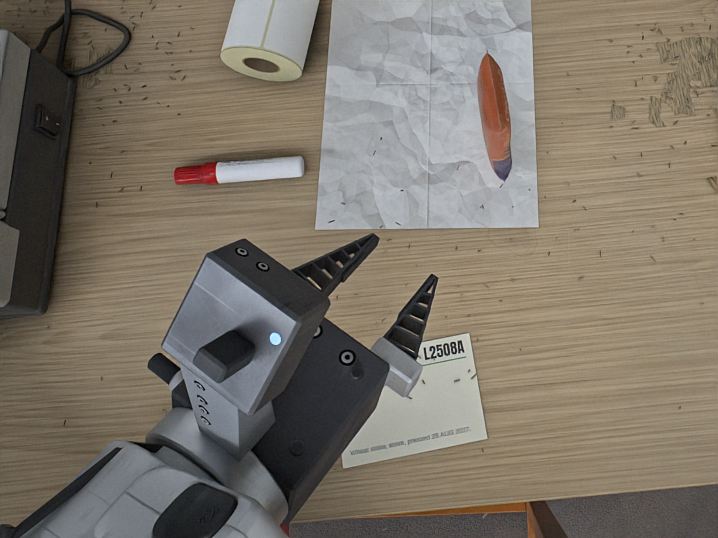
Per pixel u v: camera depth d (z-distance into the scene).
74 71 0.923
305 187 0.877
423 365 0.802
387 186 0.875
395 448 0.773
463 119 0.905
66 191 0.877
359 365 0.383
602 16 0.956
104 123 0.907
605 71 0.928
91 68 0.926
